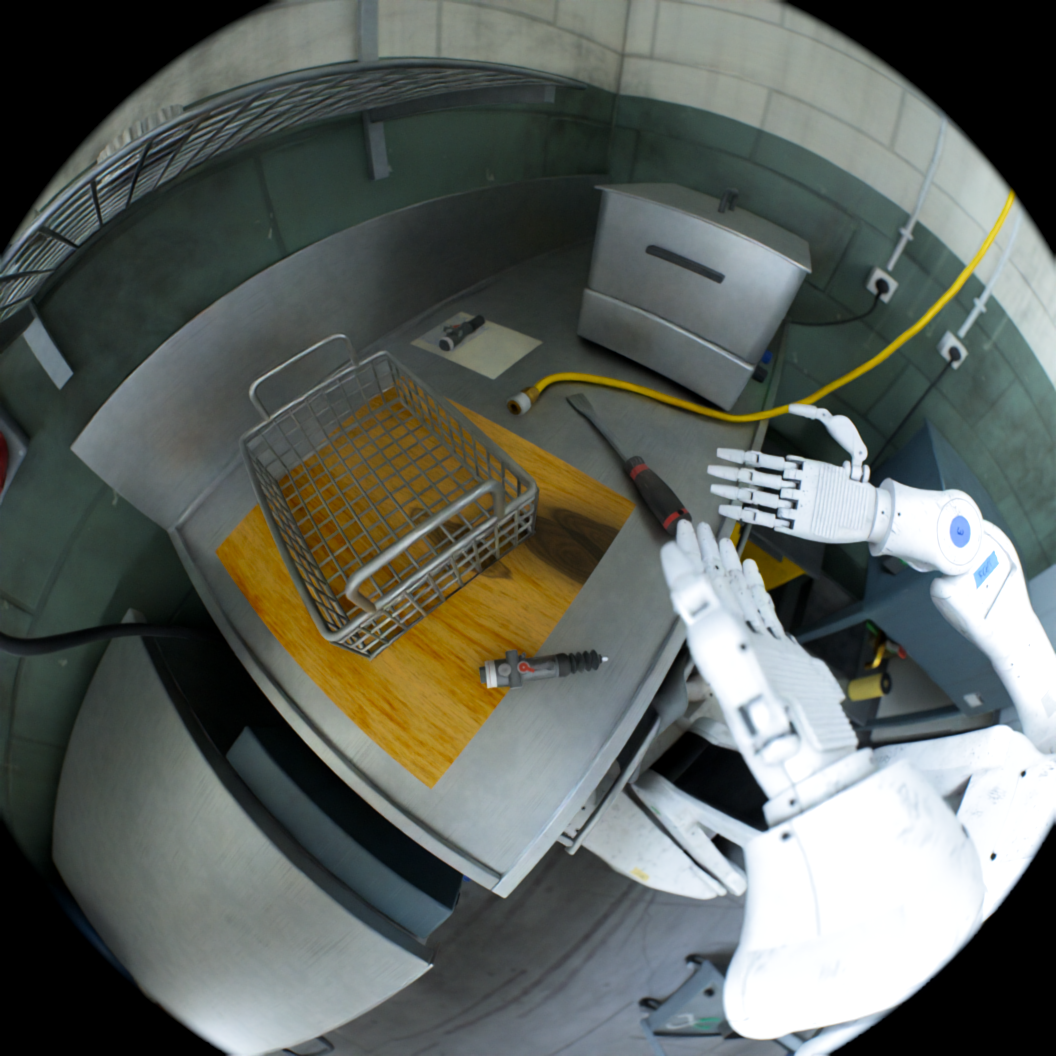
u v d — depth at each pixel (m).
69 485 0.180
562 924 0.722
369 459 0.404
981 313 0.231
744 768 0.419
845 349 0.638
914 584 0.437
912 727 0.745
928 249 0.257
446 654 0.311
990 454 0.413
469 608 0.331
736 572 0.212
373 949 0.155
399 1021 0.399
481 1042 0.367
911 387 0.546
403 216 0.372
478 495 0.226
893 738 0.825
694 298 0.359
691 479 0.414
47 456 0.136
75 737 0.167
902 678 0.952
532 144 0.431
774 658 0.133
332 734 0.271
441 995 0.521
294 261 0.299
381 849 0.248
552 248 0.698
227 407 0.346
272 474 0.394
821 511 0.270
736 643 0.100
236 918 0.135
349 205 0.313
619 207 0.311
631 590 0.348
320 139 0.199
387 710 0.284
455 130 0.314
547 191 0.539
